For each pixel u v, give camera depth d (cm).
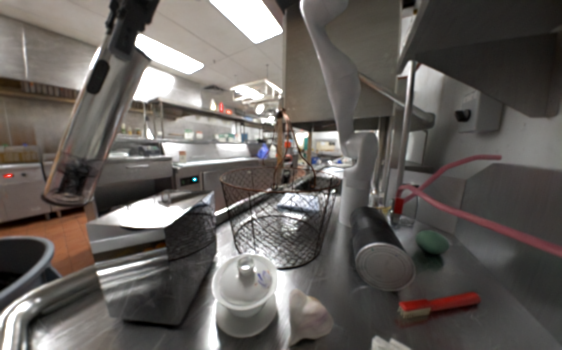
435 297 25.6
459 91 55.3
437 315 22.5
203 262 29.9
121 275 20.0
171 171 160.1
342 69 39.5
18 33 152.4
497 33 26.6
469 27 26.3
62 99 241.4
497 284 26.9
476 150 44.6
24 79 161.7
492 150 38.4
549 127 24.5
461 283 28.0
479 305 23.3
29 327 18.8
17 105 208.7
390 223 51.0
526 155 28.9
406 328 21.1
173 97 319.4
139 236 19.0
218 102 534.0
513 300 23.3
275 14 99.0
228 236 45.5
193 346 19.2
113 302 20.9
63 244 158.9
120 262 19.7
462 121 41.7
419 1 82.7
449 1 21.8
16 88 202.0
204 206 30.4
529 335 17.9
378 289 28.0
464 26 26.3
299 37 79.6
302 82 82.1
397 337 20.0
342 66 39.3
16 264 45.9
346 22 67.4
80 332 19.3
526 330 18.6
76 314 21.6
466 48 29.9
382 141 101.2
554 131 23.7
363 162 46.5
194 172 181.2
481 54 28.8
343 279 30.5
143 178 138.5
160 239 19.0
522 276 23.3
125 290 20.4
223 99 499.3
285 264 32.9
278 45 225.5
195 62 273.3
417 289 27.5
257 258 28.3
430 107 81.4
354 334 20.8
